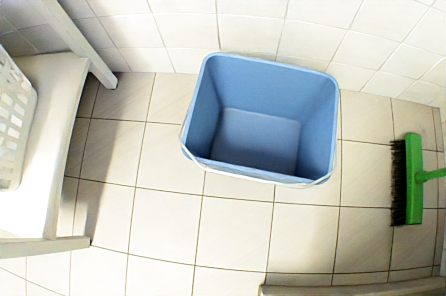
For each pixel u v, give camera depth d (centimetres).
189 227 78.3
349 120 83.1
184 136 57.4
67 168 84.3
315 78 61.0
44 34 67.3
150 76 90.1
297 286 70.9
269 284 73.2
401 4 43.4
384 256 72.4
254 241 76.4
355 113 83.6
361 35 57.3
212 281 74.3
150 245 77.5
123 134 85.8
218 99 79.3
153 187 81.5
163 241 77.6
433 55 55.6
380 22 50.9
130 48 76.0
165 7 57.7
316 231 76.0
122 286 74.7
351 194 77.8
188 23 63.3
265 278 73.9
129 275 75.5
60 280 75.5
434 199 75.0
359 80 77.9
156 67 86.8
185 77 89.2
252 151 82.2
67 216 80.5
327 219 76.6
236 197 79.6
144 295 73.9
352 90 85.0
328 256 74.0
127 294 74.1
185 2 55.7
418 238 72.6
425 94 76.0
